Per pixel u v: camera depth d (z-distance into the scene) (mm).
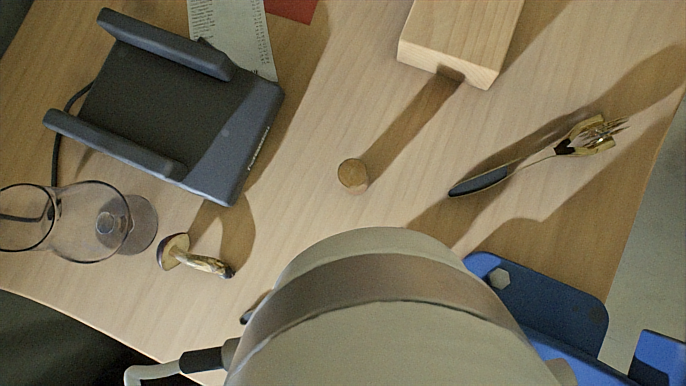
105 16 327
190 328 348
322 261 93
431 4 331
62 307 358
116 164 372
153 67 350
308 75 371
